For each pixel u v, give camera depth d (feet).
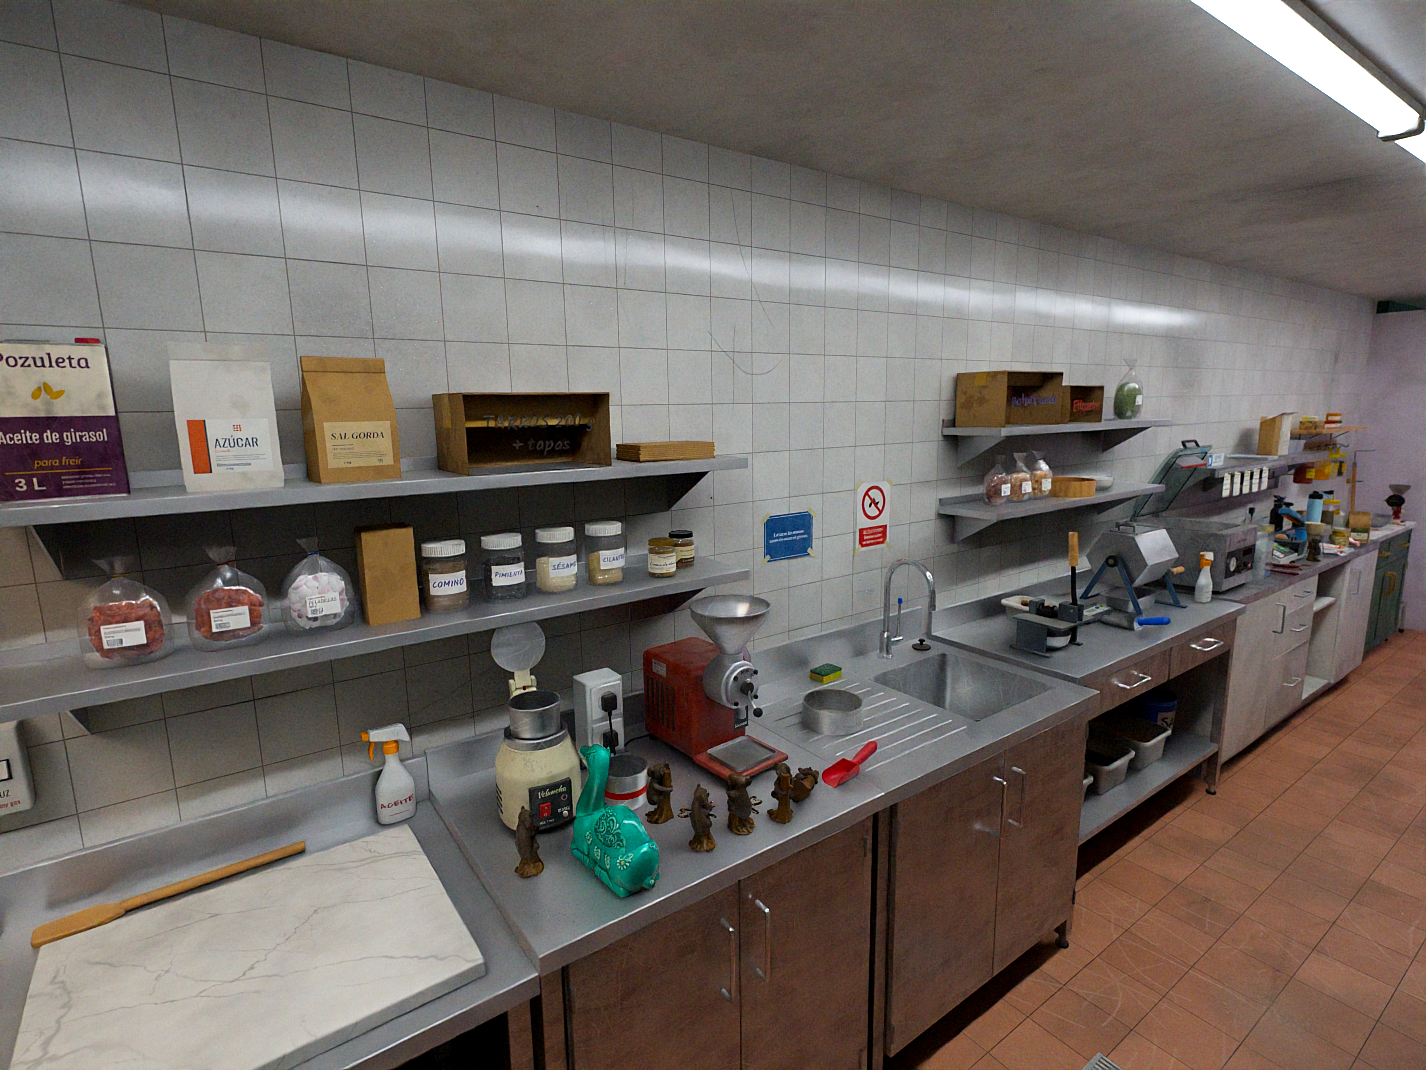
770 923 4.983
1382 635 16.493
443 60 4.860
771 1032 5.138
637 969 4.355
